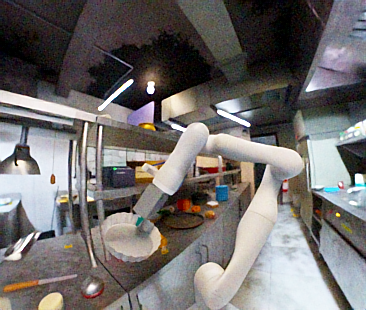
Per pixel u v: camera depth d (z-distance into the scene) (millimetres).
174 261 521
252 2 810
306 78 876
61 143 1757
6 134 1047
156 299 388
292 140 3171
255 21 1012
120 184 624
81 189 438
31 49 908
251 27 1098
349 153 1153
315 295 582
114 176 603
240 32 1189
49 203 1465
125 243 256
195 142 347
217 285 216
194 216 1111
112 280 346
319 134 1431
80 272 347
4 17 506
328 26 393
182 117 2309
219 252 1014
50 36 869
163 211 1160
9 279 204
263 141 6322
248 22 1040
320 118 1423
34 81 1020
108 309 233
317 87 1033
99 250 528
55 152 1660
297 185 2983
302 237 1461
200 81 2242
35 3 534
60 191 1634
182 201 1307
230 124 2862
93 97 2305
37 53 991
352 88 1016
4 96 207
